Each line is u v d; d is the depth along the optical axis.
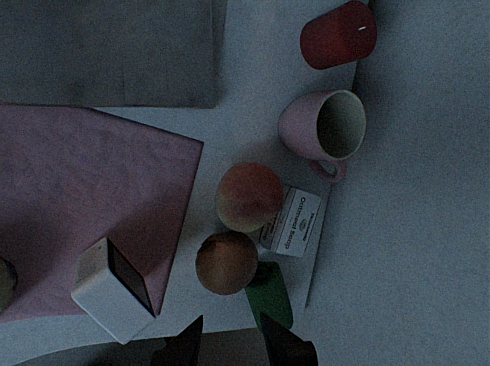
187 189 0.341
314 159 0.349
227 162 0.360
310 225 0.397
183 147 0.332
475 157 0.296
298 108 0.332
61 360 0.600
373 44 0.348
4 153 0.256
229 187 0.306
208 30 0.310
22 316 0.282
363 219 0.412
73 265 0.295
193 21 0.301
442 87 0.337
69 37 0.253
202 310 0.374
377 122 0.415
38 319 0.288
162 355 0.172
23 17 0.240
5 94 0.240
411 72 0.376
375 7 0.446
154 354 0.172
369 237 0.399
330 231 0.464
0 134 0.254
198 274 0.317
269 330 0.218
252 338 0.616
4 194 0.261
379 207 0.392
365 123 0.341
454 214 0.306
